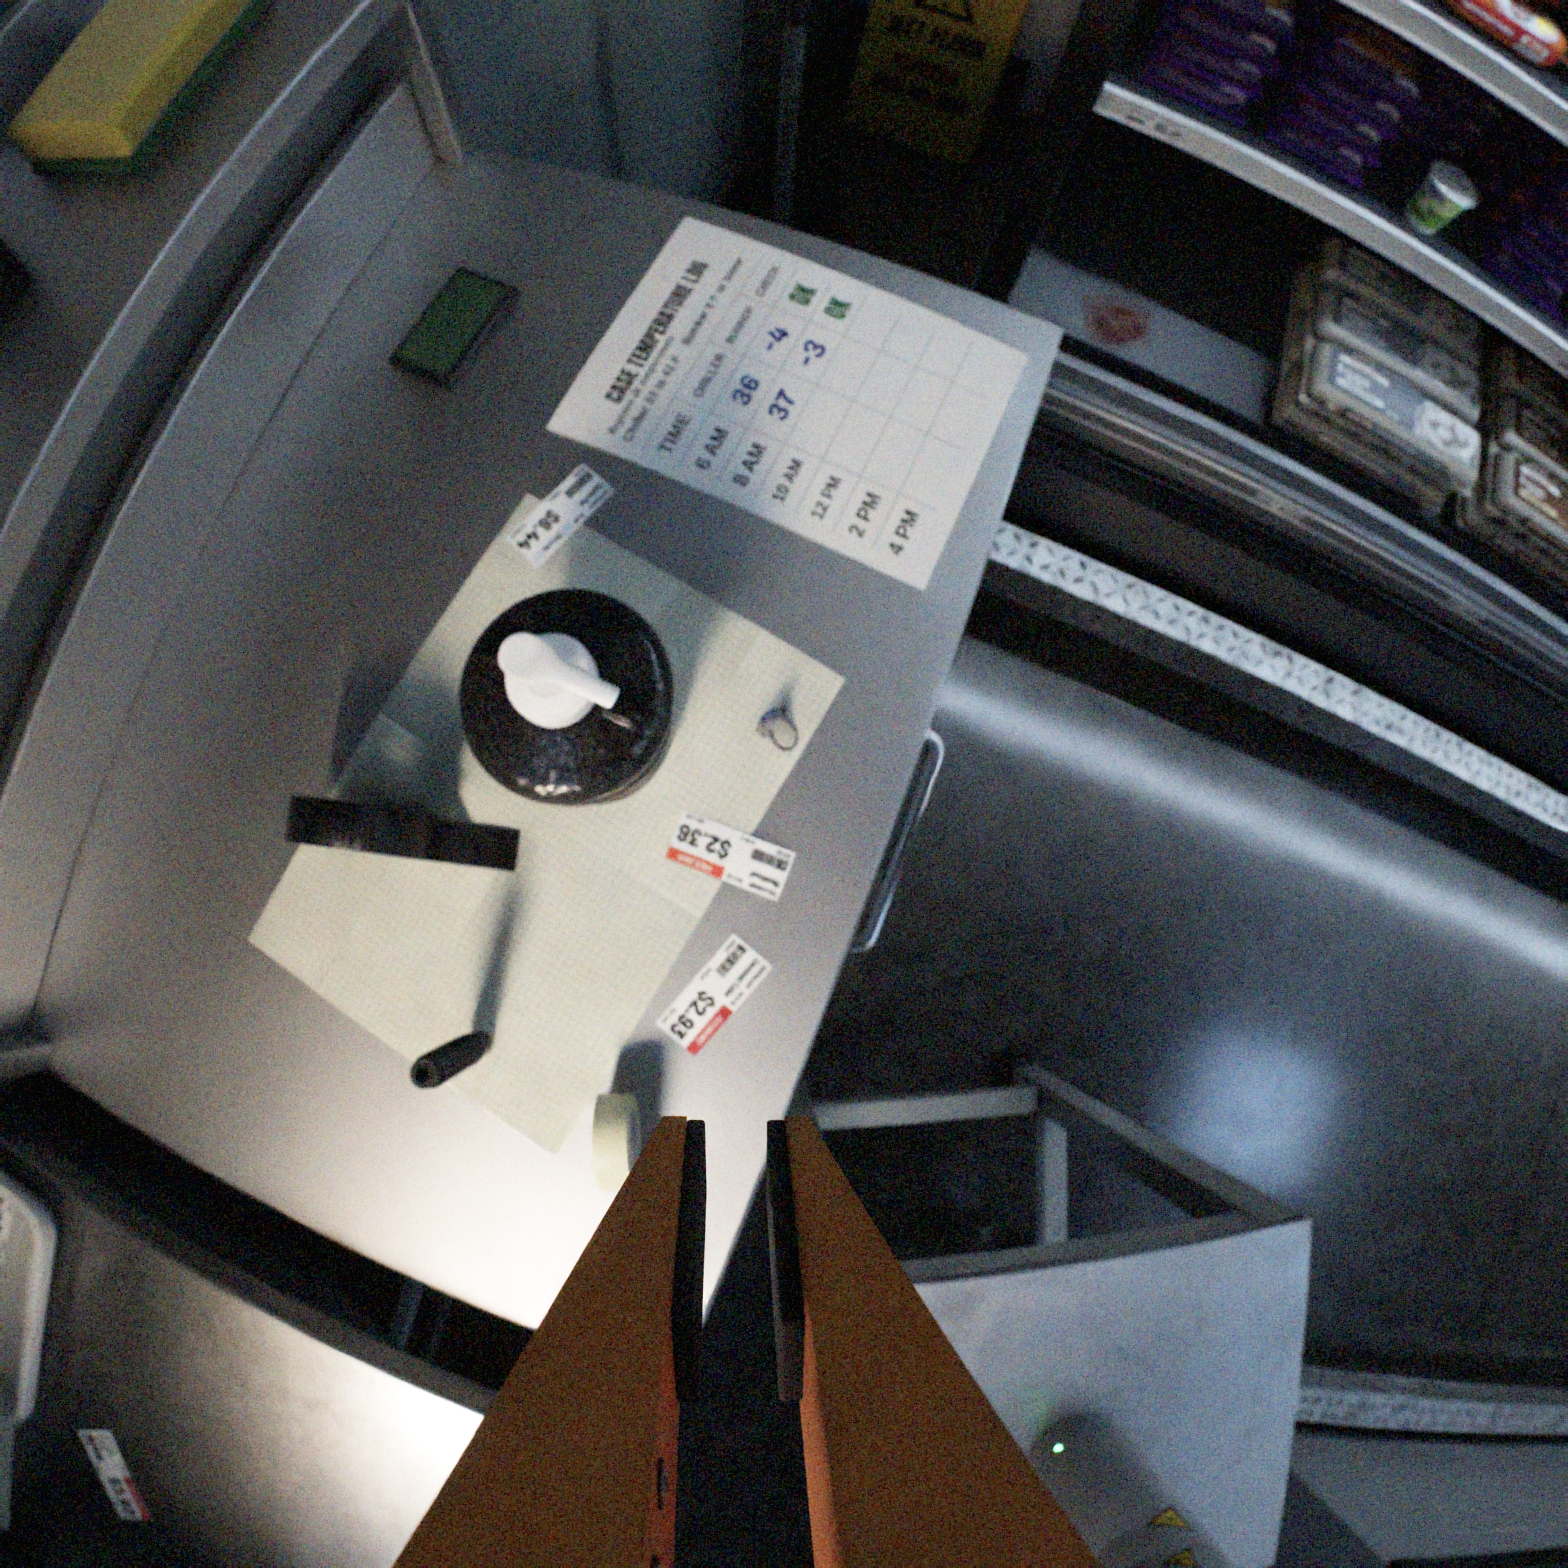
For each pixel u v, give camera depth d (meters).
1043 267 1.148
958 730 1.437
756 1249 1.302
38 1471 0.372
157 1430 0.391
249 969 0.497
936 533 0.566
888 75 1.467
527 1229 0.490
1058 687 1.460
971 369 0.585
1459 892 1.472
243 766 0.513
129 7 0.228
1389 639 1.263
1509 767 1.290
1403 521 1.086
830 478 0.566
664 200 0.590
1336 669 1.509
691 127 1.101
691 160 1.163
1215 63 0.774
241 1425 0.399
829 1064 1.351
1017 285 1.140
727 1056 0.514
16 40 0.223
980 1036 1.374
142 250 0.244
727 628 0.548
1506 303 0.843
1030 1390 0.560
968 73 1.418
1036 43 1.440
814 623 0.553
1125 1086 1.379
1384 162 0.863
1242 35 0.726
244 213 0.459
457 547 0.543
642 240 0.584
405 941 0.508
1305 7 0.779
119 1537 0.372
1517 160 0.802
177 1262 0.412
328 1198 0.481
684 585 0.550
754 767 0.538
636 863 0.525
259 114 0.256
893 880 0.635
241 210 0.455
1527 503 1.012
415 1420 0.412
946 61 1.409
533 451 0.555
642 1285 0.064
